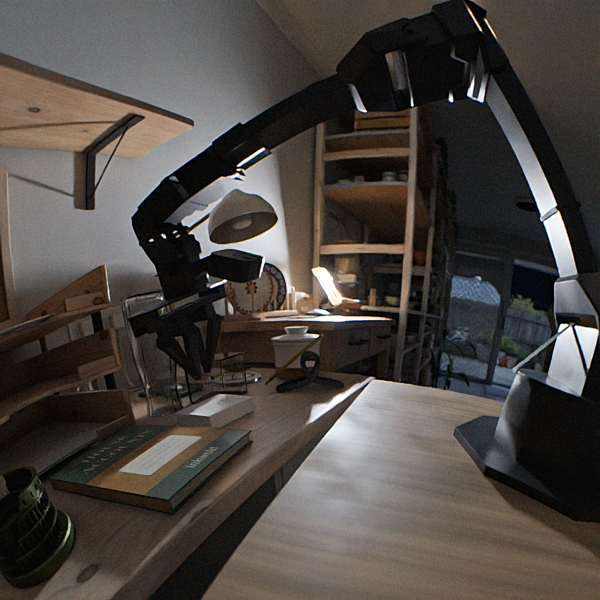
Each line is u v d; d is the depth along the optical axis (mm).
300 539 172
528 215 1912
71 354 341
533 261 2725
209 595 140
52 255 310
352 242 1162
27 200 176
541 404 209
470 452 263
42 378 404
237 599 139
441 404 391
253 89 329
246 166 160
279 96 417
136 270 521
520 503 209
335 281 1166
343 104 99
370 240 1756
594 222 1412
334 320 685
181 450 298
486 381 4195
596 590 144
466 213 2392
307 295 1006
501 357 6245
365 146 789
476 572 155
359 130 701
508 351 6665
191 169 145
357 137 706
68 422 425
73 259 360
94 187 275
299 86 422
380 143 747
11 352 343
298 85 414
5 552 155
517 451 243
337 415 479
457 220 2709
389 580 151
